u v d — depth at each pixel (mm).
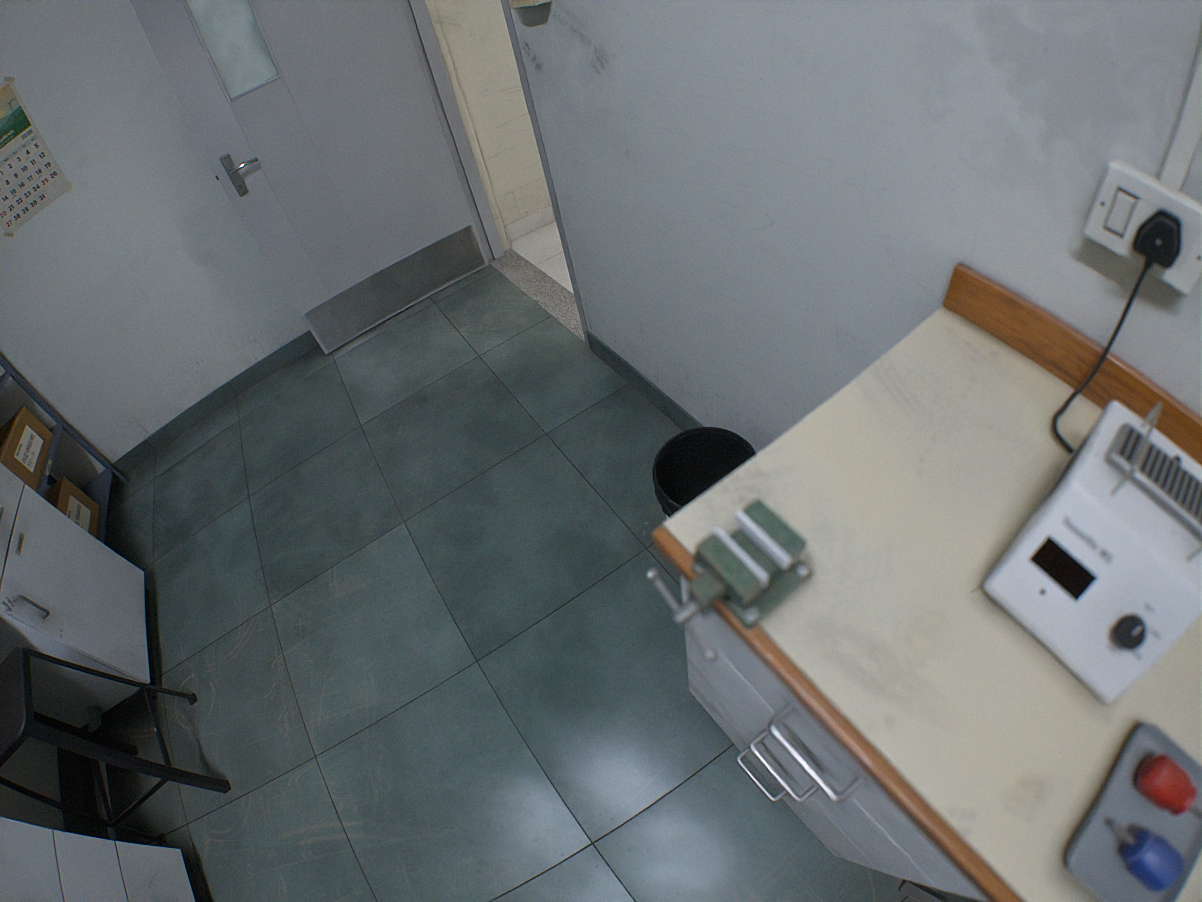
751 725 727
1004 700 325
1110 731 274
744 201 890
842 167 668
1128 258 360
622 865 922
